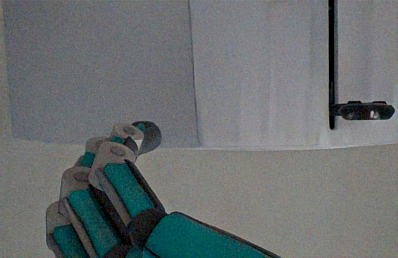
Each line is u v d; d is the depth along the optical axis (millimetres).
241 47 290
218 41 288
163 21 297
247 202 703
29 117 415
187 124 293
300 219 704
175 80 295
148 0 303
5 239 700
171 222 150
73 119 361
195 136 290
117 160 168
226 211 703
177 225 150
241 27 290
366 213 705
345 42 320
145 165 701
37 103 399
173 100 297
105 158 168
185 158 702
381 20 327
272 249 704
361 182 704
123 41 318
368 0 322
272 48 294
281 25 294
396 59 342
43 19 376
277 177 703
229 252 146
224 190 703
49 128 389
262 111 294
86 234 169
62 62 363
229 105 290
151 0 301
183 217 153
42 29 379
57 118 377
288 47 296
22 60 413
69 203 179
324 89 313
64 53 360
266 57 293
